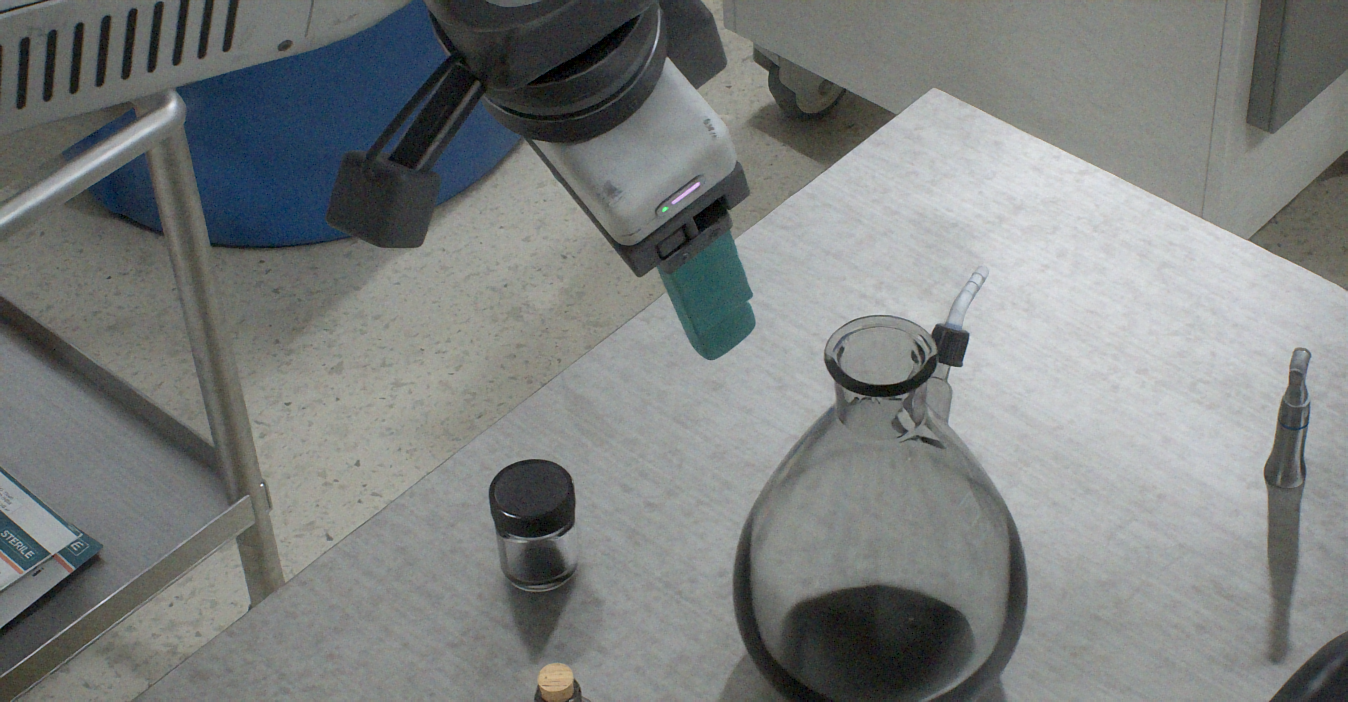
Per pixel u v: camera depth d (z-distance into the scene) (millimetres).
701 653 1230
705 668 1223
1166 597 1240
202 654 1246
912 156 1491
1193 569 1252
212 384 2066
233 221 2827
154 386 2710
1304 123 2561
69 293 2825
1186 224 1436
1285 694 488
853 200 1465
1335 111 2607
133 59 657
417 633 1248
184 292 2003
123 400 2280
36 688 2420
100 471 2224
